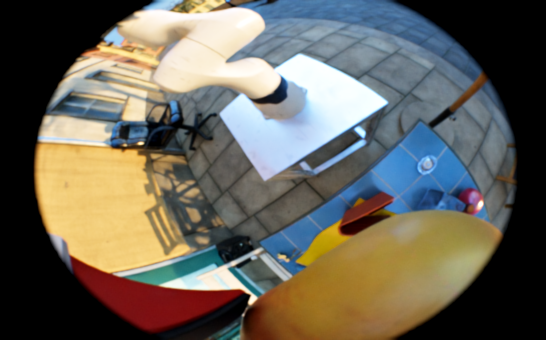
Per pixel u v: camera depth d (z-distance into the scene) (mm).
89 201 530
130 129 1089
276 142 470
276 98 344
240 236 1331
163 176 1376
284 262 370
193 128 1584
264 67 249
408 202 240
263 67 247
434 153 211
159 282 699
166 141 1261
